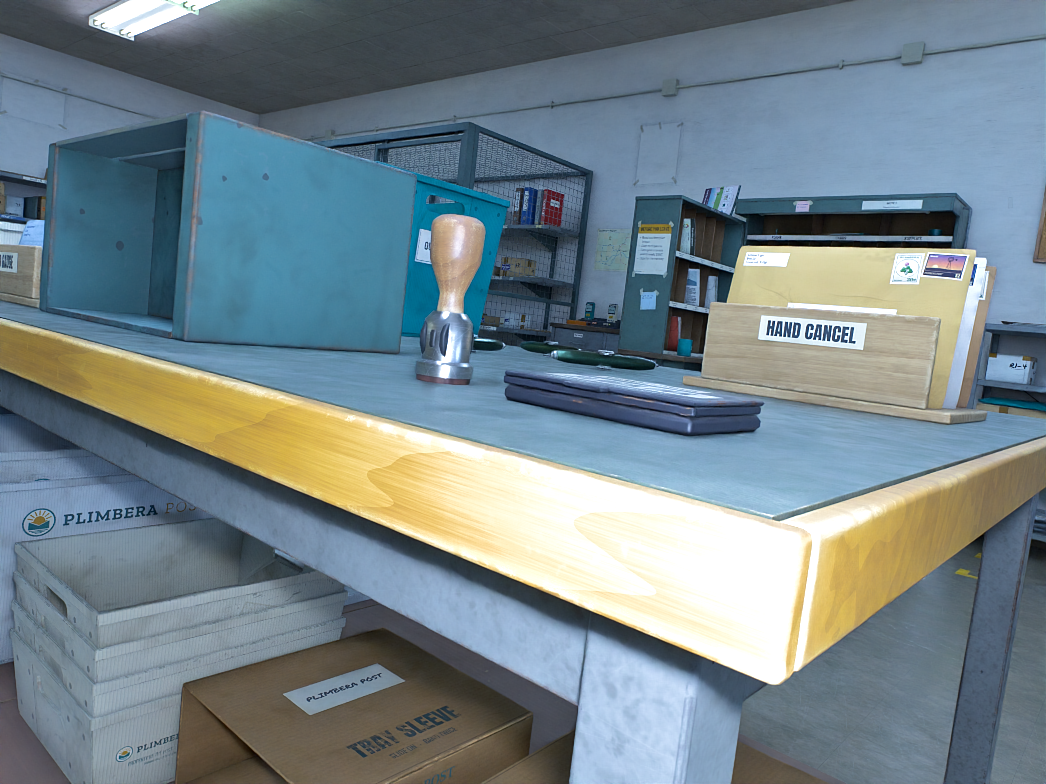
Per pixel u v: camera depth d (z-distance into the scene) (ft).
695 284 14.305
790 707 5.926
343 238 2.244
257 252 2.043
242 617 3.083
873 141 14.627
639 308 13.988
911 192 14.173
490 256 4.909
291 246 2.118
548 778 2.570
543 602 0.968
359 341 2.340
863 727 5.734
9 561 3.658
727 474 0.830
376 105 24.827
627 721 0.845
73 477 3.807
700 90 17.079
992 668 3.062
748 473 0.853
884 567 0.799
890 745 5.507
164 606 2.826
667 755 0.811
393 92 24.257
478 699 3.054
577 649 0.932
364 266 2.315
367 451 0.948
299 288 2.155
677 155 17.447
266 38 20.882
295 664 3.173
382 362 2.004
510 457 0.798
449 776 2.674
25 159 24.056
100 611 3.534
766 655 0.605
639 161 18.123
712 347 2.536
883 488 0.883
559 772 2.612
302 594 3.310
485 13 17.514
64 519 3.808
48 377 1.726
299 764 2.491
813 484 0.828
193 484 1.603
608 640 0.863
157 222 2.820
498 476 0.800
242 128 1.963
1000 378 12.296
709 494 0.705
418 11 17.838
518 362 2.864
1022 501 1.626
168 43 22.266
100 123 25.532
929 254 2.299
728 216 14.853
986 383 12.121
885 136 14.485
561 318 18.877
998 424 2.370
